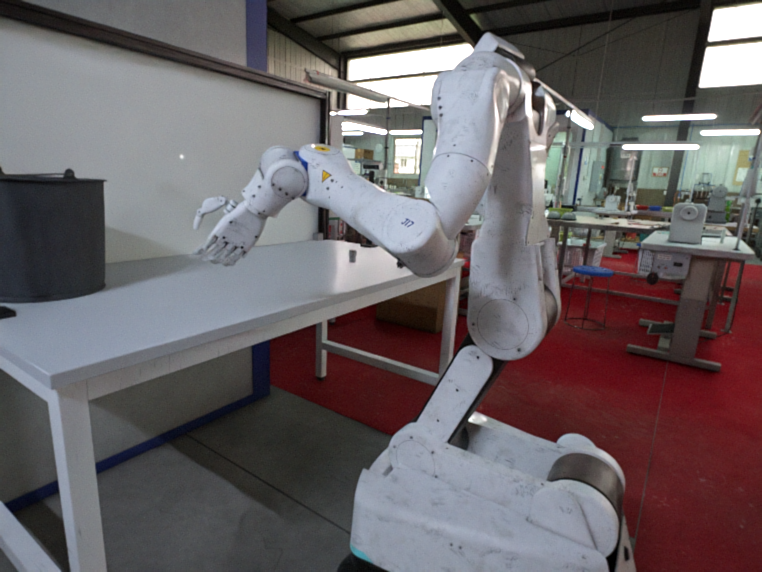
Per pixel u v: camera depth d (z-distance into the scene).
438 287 3.135
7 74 1.146
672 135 10.898
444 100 0.697
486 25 12.496
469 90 0.685
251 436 1.839
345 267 1.550
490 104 0.665
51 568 0.938
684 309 2.792
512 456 1.123
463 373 1.011
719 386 2.549
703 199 10.263
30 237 0.942
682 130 10.509
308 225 2.159
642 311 4.105
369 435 1.888
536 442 1.090
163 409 1.736
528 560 0.850
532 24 12.076
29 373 0.692
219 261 0.905
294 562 1.247
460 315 3.695
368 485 1.006
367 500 0.965
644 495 1.594
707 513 1.519
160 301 1.038
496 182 0.909
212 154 1.668
